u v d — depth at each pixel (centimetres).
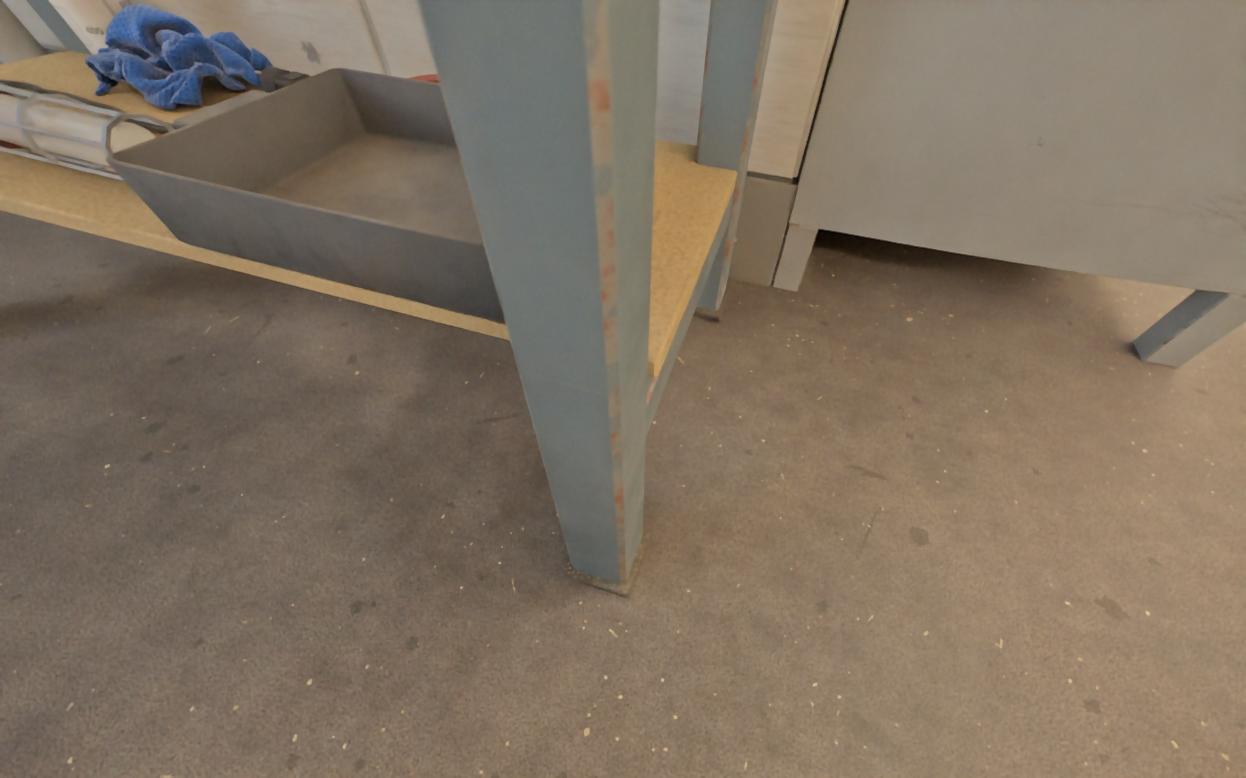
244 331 60.6
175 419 51.8
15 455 49.0
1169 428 52.2
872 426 51.9
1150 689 36.9
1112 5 39.1
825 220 57.9
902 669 37.1
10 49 72.3
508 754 33.5
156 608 39.7
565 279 16.5
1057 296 66.5
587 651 37.6
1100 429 52.0
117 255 70.4
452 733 34.2
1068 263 53.0
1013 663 37.5
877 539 43.7
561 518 32.9
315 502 45.6
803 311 64.1
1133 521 45.3
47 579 41.4
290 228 32.6
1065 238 51.3
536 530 44.0
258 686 36.2
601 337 18.1
